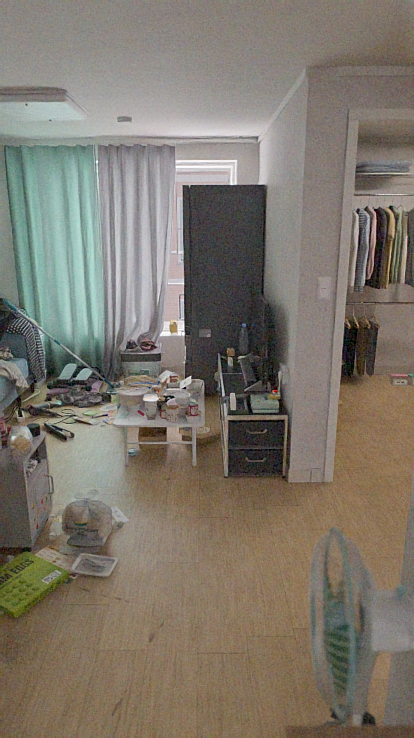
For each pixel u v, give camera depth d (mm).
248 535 2664
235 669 1870
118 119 3790
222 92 3079
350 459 3503
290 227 3128
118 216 4929
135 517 2831
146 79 2788
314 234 2796
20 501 2416
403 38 2175
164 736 1628
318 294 2876
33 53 2347
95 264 4979
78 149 4666
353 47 2286
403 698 1385
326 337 2954
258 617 2114
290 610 2151
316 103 2618
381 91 2603
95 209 4825
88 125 4122
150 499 3013
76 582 2324
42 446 2700
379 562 2450
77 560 2449
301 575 2362
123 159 4708
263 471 3248
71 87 2947
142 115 3740
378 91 2603
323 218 2773
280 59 2452
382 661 1901
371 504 2949
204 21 1979
